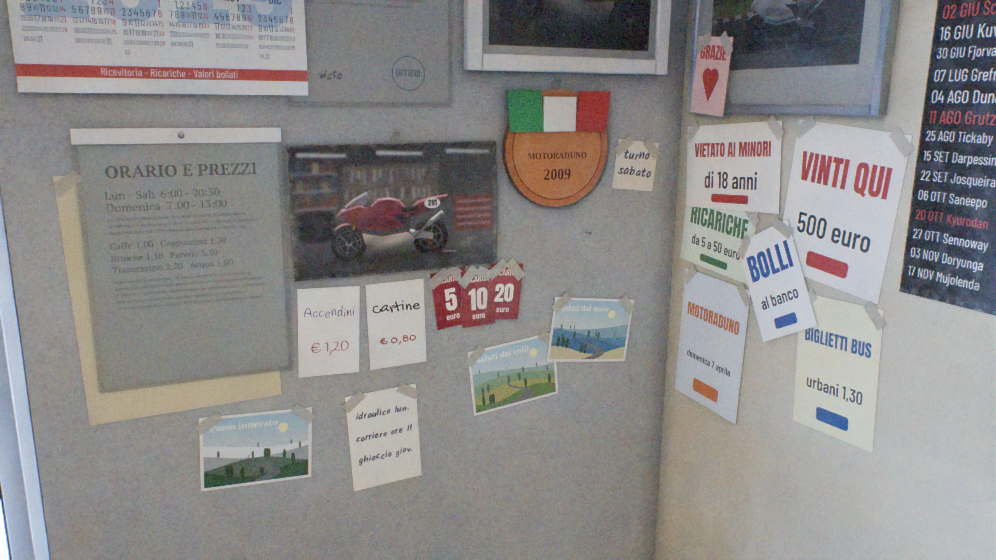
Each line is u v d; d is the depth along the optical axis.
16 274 0.913
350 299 1.084
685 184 1.251
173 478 1.038
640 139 1.223
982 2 0.794
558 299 1.222
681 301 1.287
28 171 0.896
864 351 0.962
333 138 1.029
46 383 0.951
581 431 1.297
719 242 1.188
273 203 1.012
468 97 1.093
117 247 0.948
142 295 0.971
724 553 1.242
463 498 1.230
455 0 1.056
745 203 1.128
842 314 0.988
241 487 1.079
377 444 1.148
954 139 0.833
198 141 0.959
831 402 1.017
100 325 0.958
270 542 1.113
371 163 1.051
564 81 1.148
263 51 0.967
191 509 1.057
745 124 1.114
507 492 1.262
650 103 1.216
